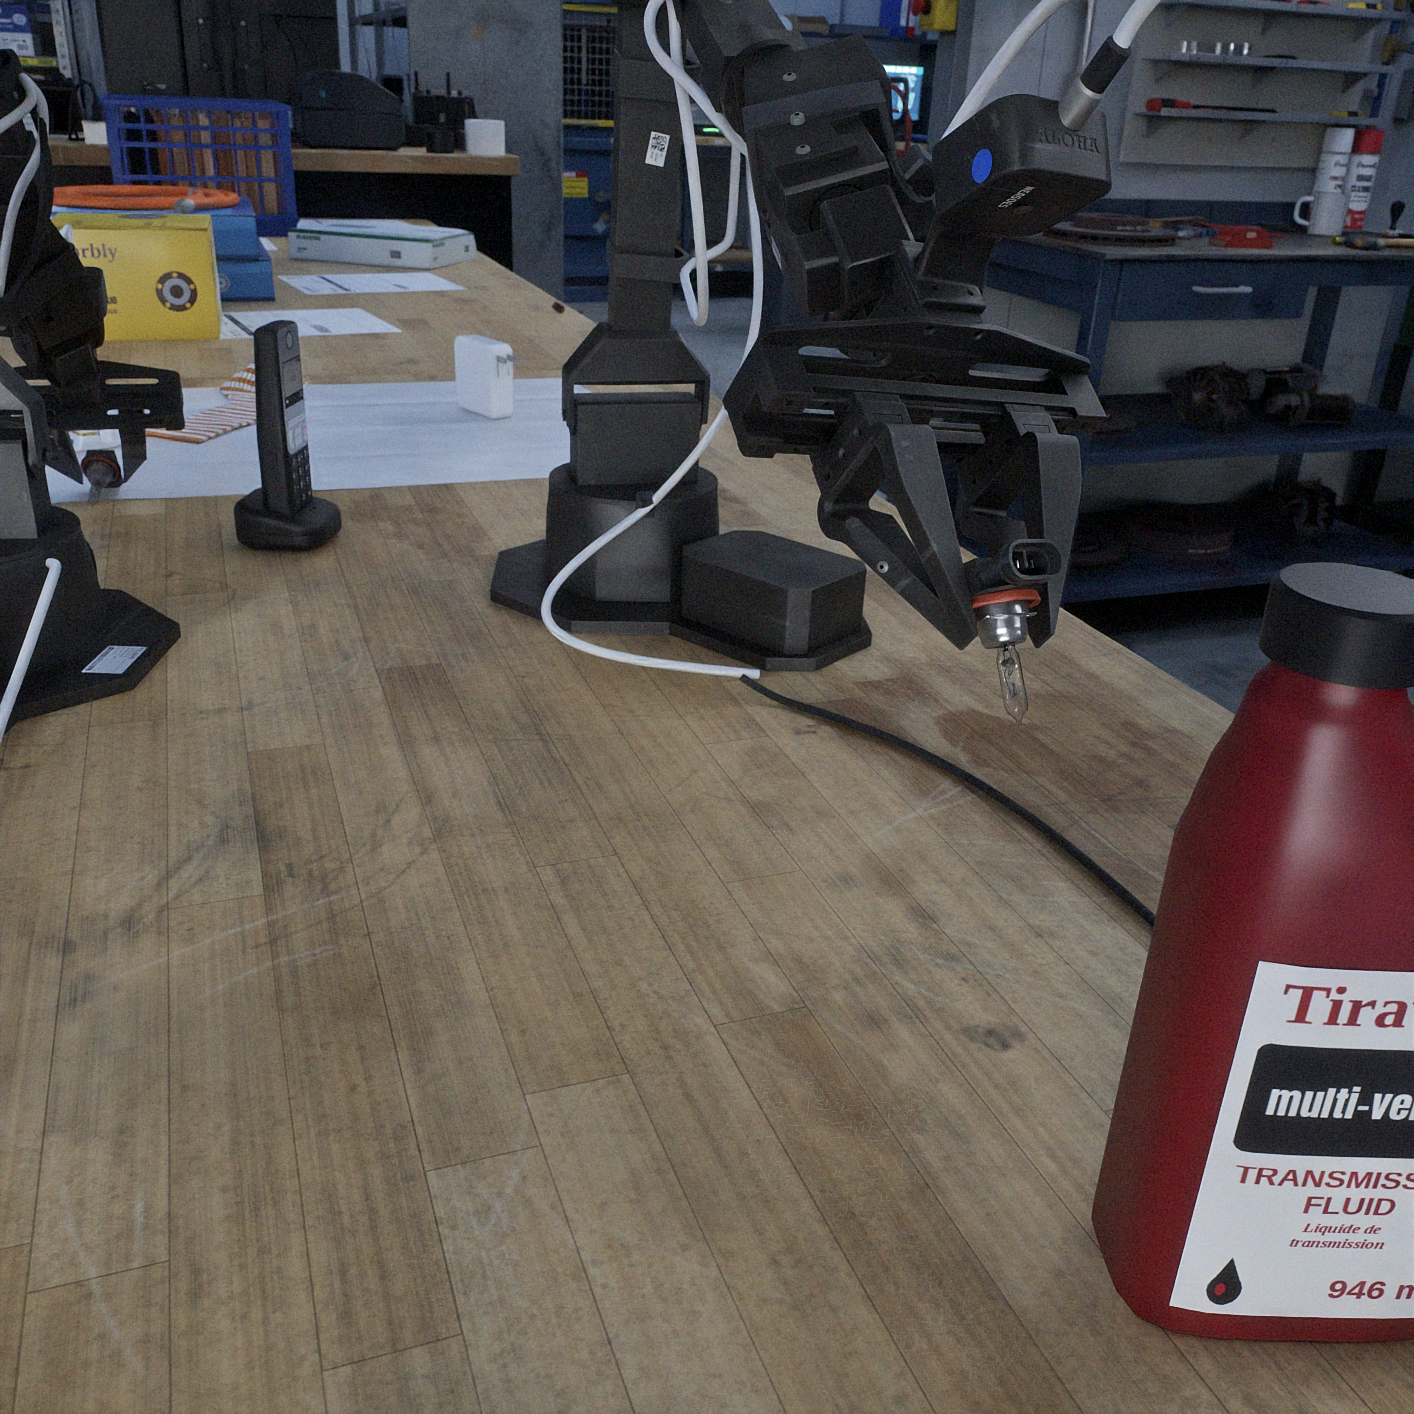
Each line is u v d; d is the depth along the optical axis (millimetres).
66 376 1016
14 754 719
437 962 568
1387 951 346
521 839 662
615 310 900
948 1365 399
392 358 1751
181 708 779
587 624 909
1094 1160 479
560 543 951
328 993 546
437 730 768
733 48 617
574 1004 546
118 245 1731
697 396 962
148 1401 376
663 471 958
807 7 7994
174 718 767
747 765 745
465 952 575
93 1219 434
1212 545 3202
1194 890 367
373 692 811
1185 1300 400
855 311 517
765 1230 443
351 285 2317
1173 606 3374
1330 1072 361
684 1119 488
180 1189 448
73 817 663
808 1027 539
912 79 8187
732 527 1146
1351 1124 369
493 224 3490
